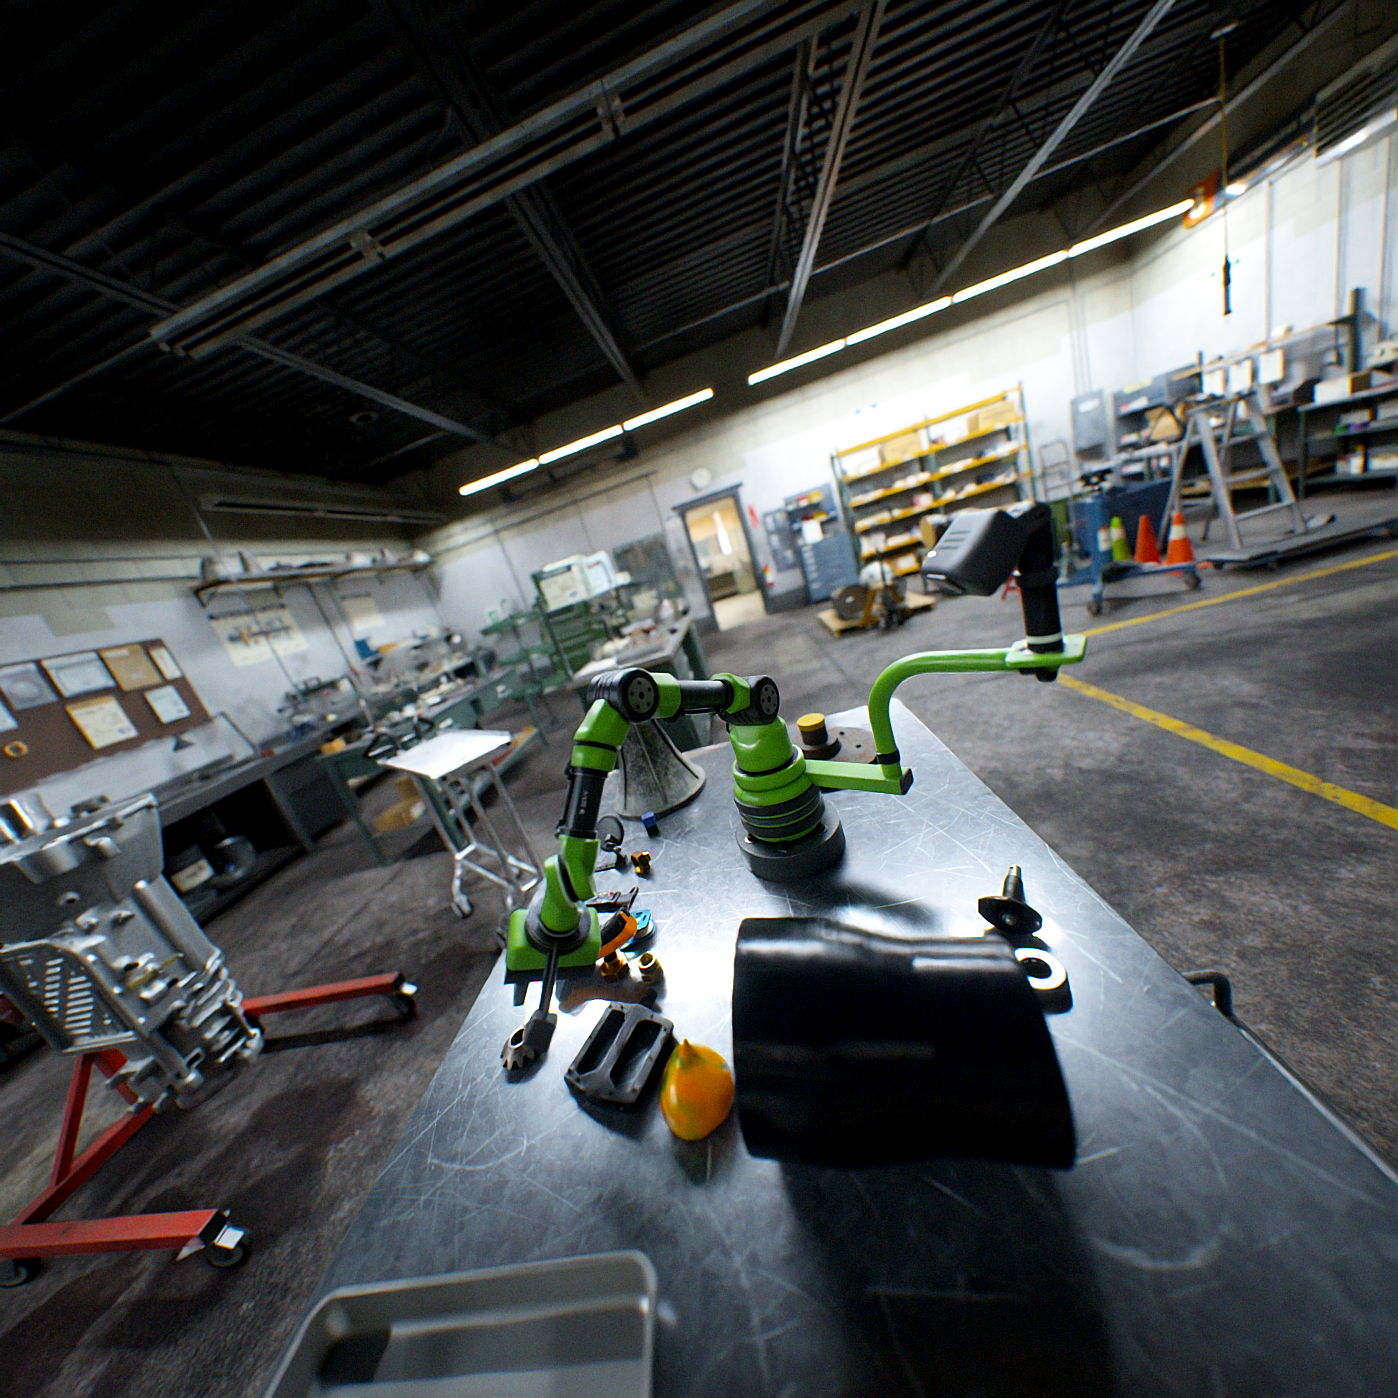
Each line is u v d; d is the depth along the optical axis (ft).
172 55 6.898
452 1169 1.637
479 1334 1.233
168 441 15.878
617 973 2.160
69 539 13.203
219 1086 5.076
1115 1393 0.891
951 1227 1.150
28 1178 5.790
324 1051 6.209
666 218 13.454
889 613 16.074
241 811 13.694
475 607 27.986
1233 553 11.425
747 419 23.606
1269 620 8.844
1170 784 5.910
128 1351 3.823
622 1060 1.770
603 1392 1.080
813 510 24.485
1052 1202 1.137
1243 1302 0.937
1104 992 1.514
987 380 22.105
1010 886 1.898
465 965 6.918
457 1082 1.947
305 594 19.779
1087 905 1.803
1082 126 15.625
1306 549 10.807
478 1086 1.900
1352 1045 3.247
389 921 8.727
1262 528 13.798
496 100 8.811
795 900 2.292
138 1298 4.162
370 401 17.637
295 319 12.503
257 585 17.937
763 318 21.733
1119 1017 1.440
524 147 6.516
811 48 9.698
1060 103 14.098
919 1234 1.156
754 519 24.937
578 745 1.681
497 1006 2.261
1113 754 6.756
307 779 14.198
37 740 11.553
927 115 12.972
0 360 10.642
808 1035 1.164
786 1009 1.208
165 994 4.657
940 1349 0.996
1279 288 15.657
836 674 13.636
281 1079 5.994
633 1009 1.917
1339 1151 1.073
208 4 6.438
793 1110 1.132
